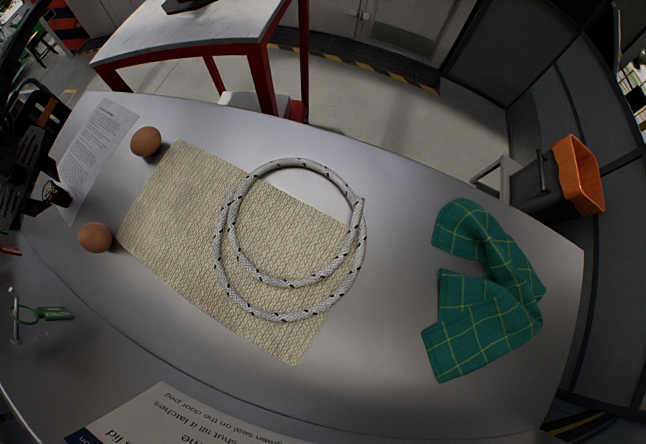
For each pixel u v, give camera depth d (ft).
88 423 0.276
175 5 1.148
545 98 3.030
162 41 1.065
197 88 4.476
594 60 1.433
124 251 0.899
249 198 0.947
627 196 1.209
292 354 0.817
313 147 1.017
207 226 0.919
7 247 0.502
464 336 0.817
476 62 3.864
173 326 0.837
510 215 0.969
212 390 0.759
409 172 1.001
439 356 0.820
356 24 4.409
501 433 0.705
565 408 1.080
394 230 0.942
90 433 0.249
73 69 5.082
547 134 3.023
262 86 1.455
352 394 0.794
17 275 0.537
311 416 0.769
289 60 4.662
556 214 2.126
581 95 1.987
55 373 0.334
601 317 1.315
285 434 0.638
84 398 0.343
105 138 1.035
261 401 0.780
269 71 1.389
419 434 0.740
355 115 4.321
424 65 4.778
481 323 0.824
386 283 0.895
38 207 0.663
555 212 2.102
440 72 4.708
